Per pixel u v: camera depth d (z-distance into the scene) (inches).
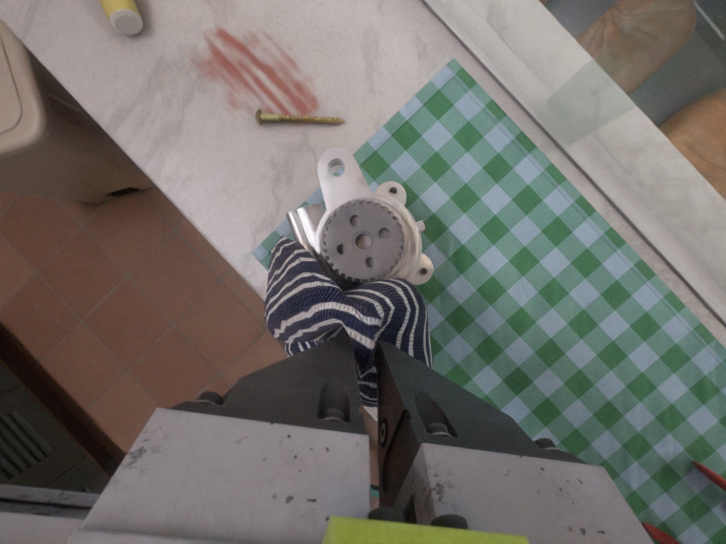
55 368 49.04
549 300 10.85
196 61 11.05
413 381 3.99
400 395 3.57
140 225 47.64
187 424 2.43
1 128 26.42
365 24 10.78
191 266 47.57
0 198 48.35
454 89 10.71
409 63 10.77
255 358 47.72
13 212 48.36
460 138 10.77
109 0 10.12
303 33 10.87
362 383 5.09
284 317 6.73
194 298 47.74
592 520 2.43
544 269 10.82
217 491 2.09
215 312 47.69
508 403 11.05
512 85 10.51
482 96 10.69
